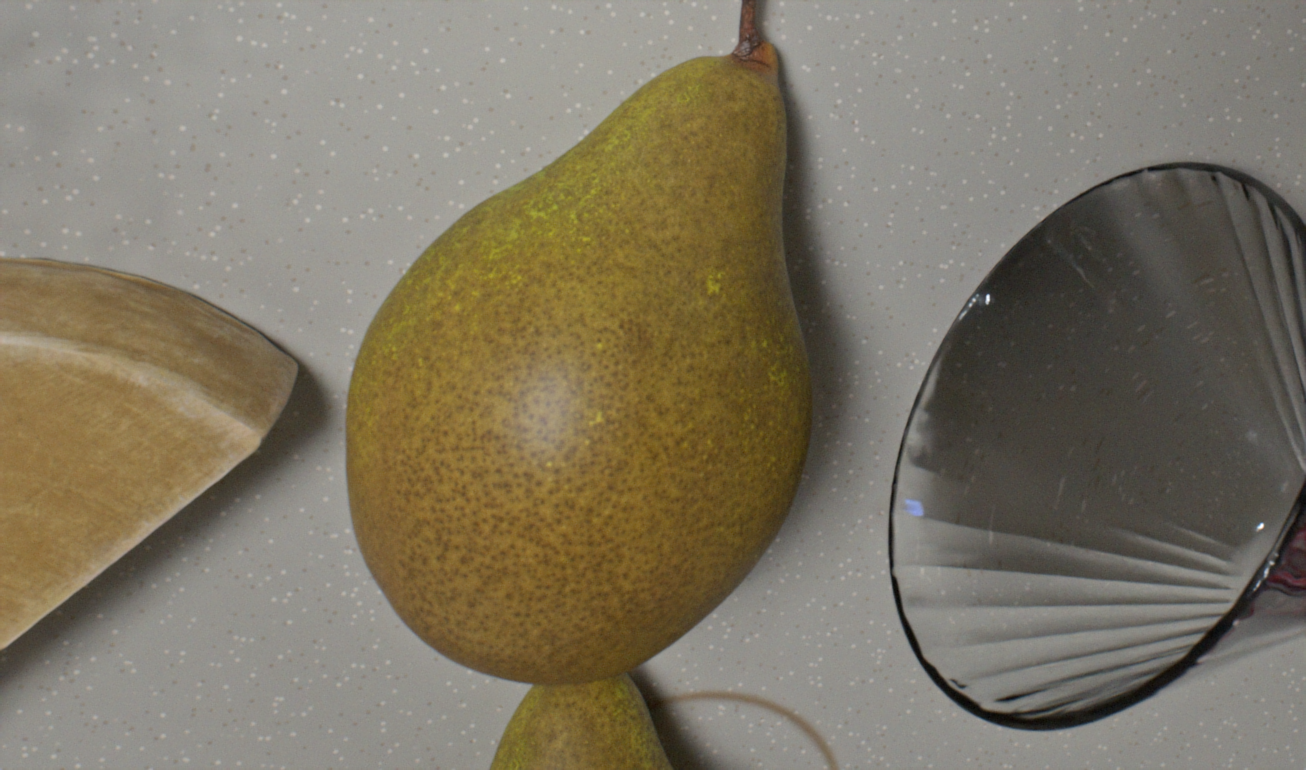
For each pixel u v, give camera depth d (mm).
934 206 317
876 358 327
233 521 313
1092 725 372
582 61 293
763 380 258
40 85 277
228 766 332
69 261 289
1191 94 318
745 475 254
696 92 273
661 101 272
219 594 318
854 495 338
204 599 318
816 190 311
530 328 242
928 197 316
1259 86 321
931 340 328
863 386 329
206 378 277
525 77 292
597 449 238
